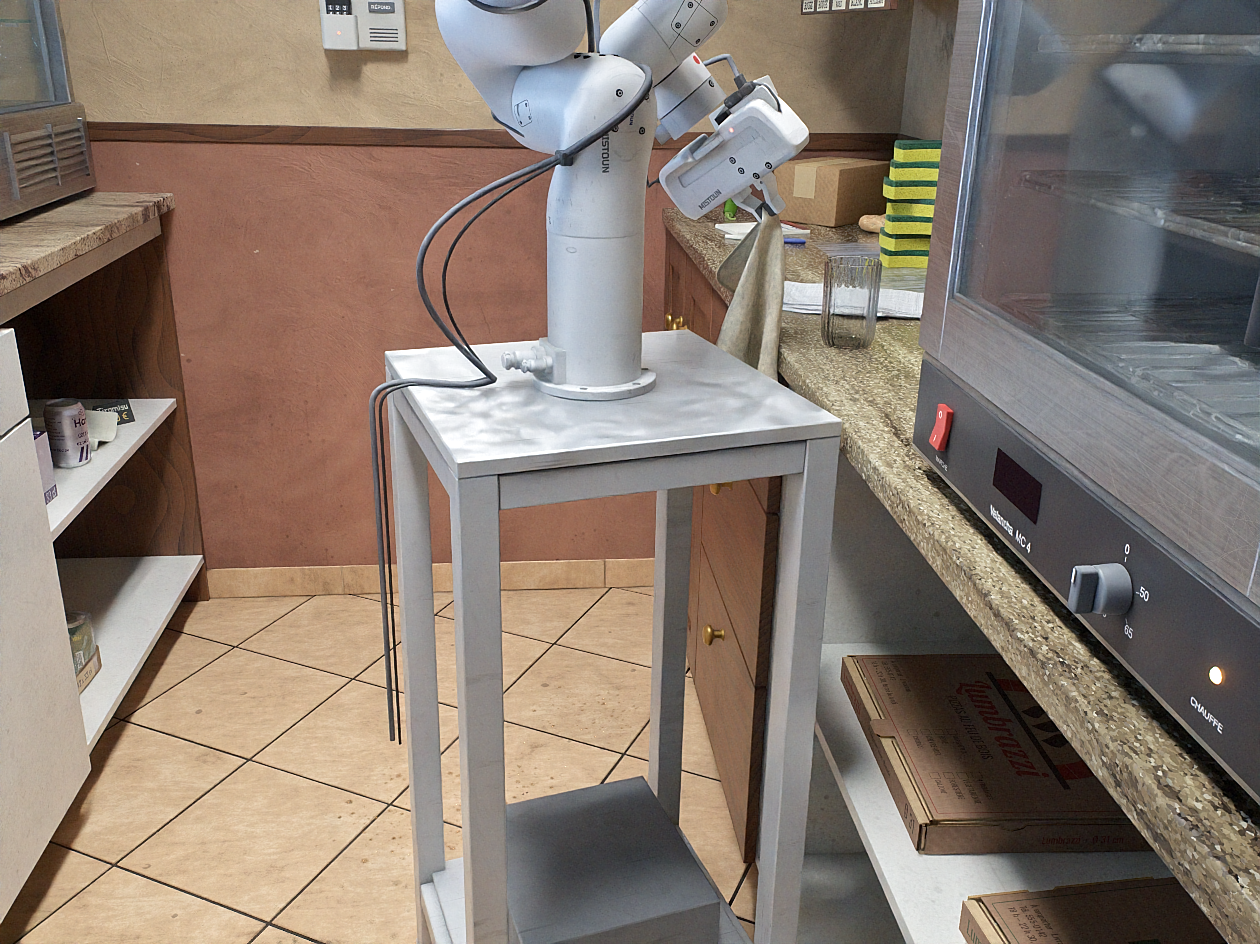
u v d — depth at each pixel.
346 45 2.189
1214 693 0.549
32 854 1.650
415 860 1.488
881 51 2.355
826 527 1.102
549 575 2.706
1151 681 0.602
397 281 2.430
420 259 1.019
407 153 2.339
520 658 2.420
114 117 2.268
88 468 2.065
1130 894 1.059
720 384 1.167
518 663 2.401
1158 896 1.057
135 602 2.378
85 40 2.216
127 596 2.402
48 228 1.894
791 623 1.133
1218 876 0.514
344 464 2.565
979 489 0.820
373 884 1.778
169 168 2.309
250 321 2.432
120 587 2.440
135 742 2.119
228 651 2.434
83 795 1.974
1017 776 1.221
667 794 1.579
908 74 2.363
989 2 0.801
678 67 1.238
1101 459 0.647
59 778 1.744
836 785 1.645
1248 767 0.525
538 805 1.457
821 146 2.405
